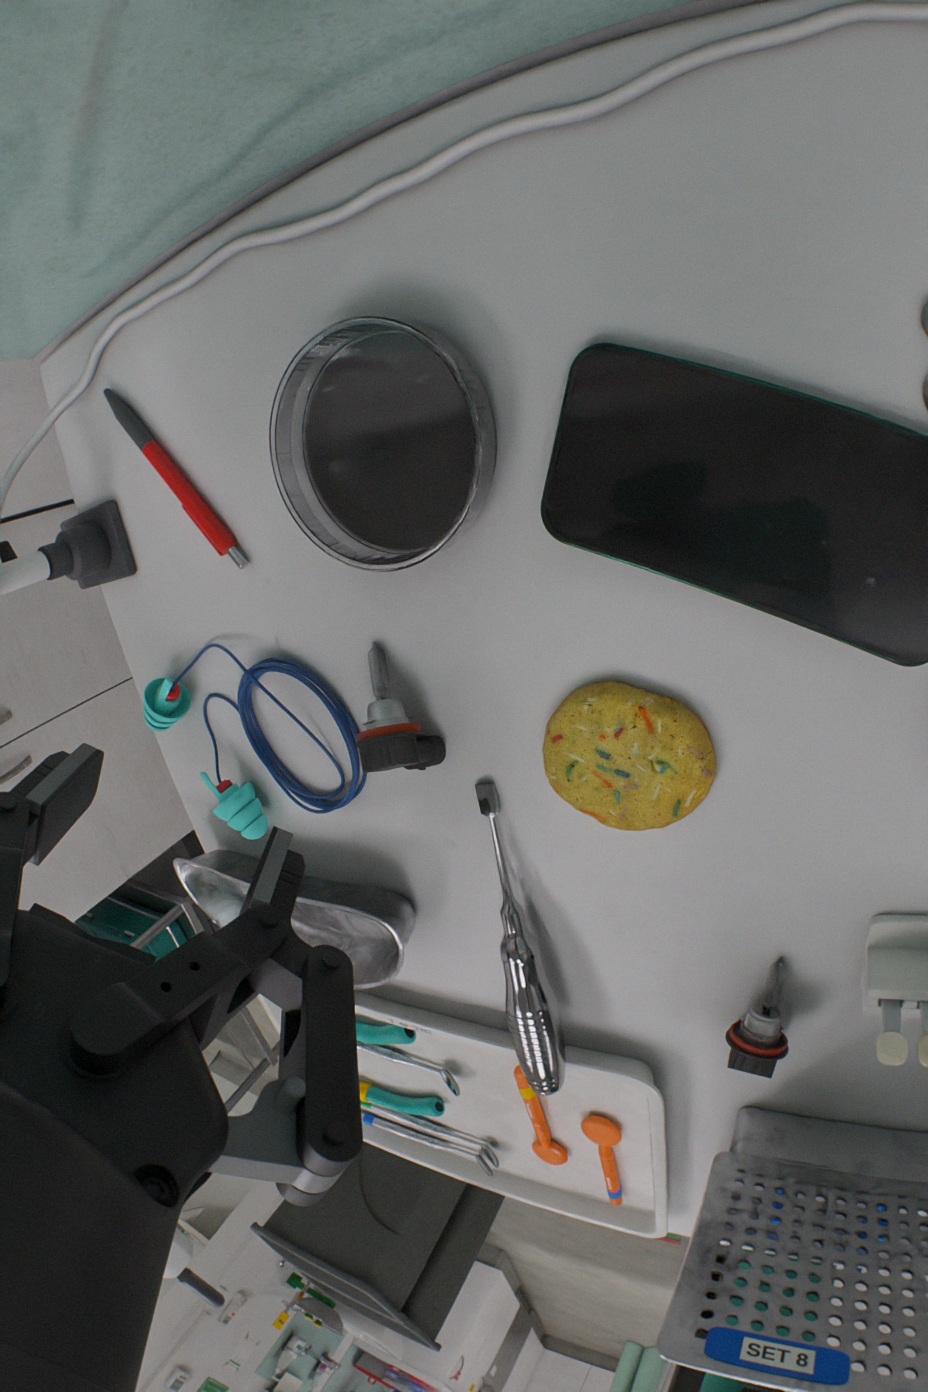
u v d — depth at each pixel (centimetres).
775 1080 30.4
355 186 20.1
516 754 28.7
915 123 11.8
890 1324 16.7
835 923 24.8
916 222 13.3
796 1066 29.3
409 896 36.9
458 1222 170.0
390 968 35.8
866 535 17.5
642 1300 265.2
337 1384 243.2
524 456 22.5
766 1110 31.6
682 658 23.2
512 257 19.2
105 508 33.5
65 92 11.3
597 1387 328.7
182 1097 10.2
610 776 25.4
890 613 18.1
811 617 19.3
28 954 11.0
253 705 35.8
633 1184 41.2
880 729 20.7
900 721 20.2
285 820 39.3
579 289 18.9
